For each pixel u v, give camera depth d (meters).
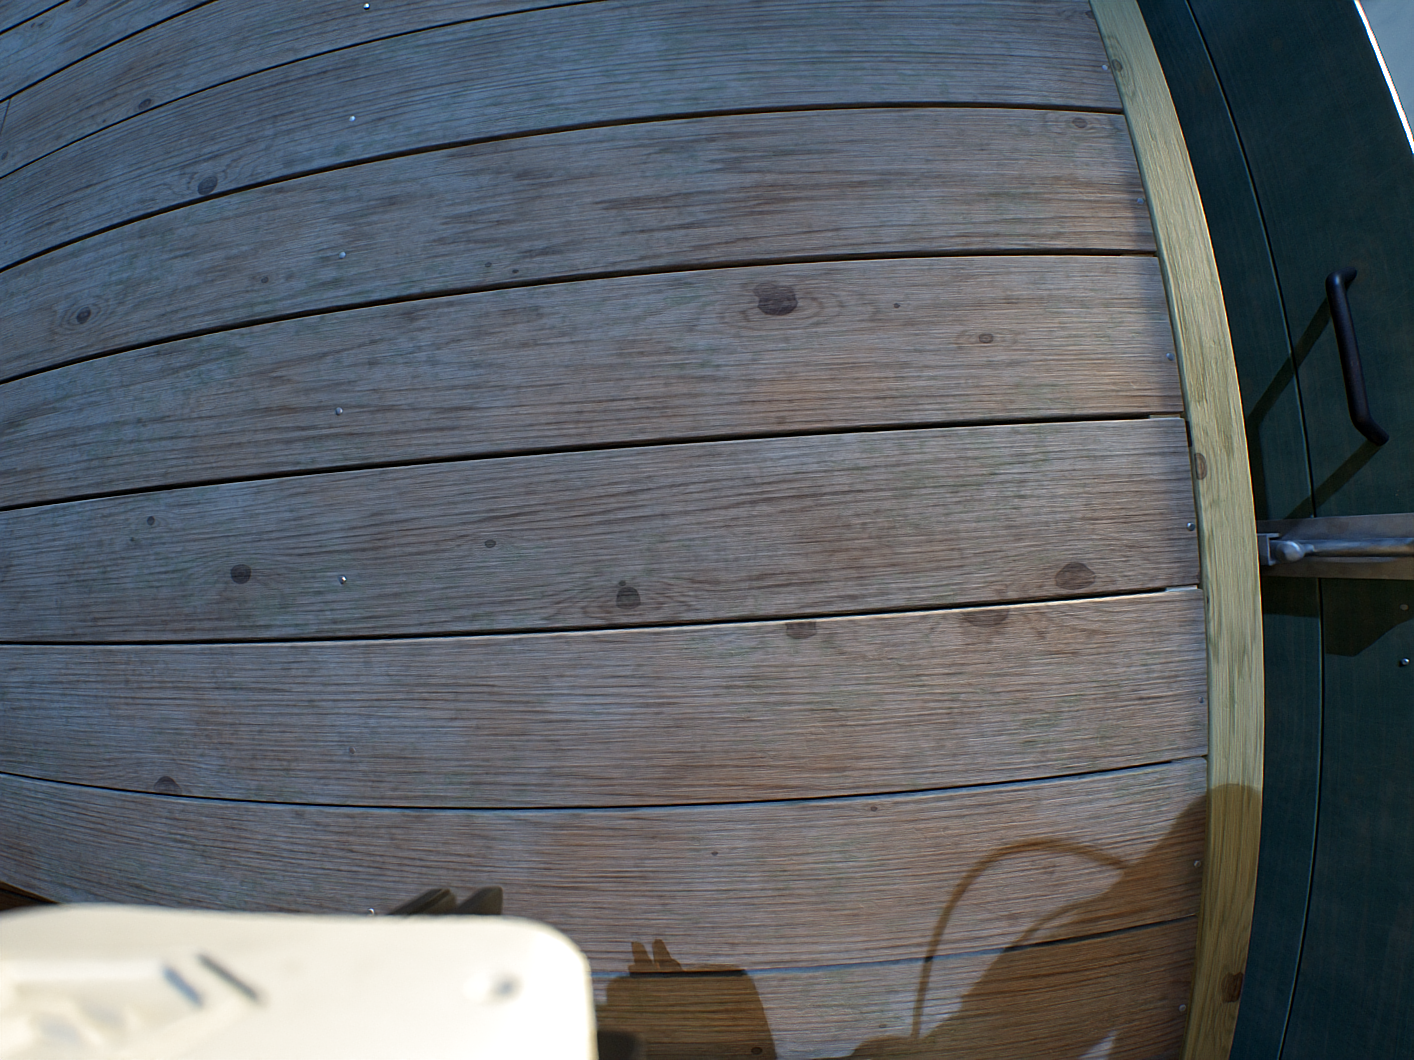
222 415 0.292
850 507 0.274
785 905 0.267
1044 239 0.274
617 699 0.275
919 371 0.275
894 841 0.266
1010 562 0.270
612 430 0.281
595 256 0.285
